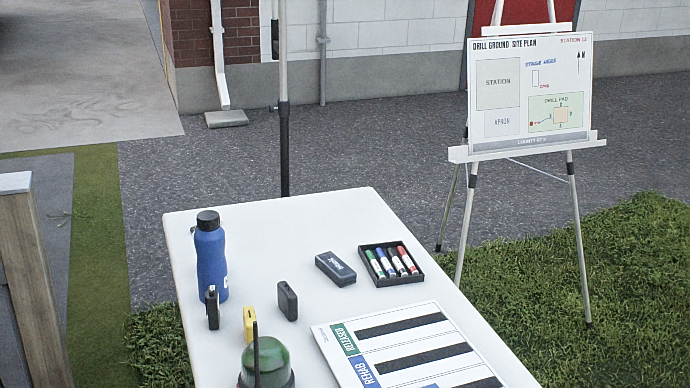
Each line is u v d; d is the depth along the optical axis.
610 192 3.776
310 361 1.350
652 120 4.894
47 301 1.679
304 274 1.634
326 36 4.814
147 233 3.215
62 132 4.346
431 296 1.566
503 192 3.735
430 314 1.466
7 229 1.562
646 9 5.680
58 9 7.768
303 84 4.920
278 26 2.100
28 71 5.535
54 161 3.940
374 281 1.601
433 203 3.589
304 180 3.800
